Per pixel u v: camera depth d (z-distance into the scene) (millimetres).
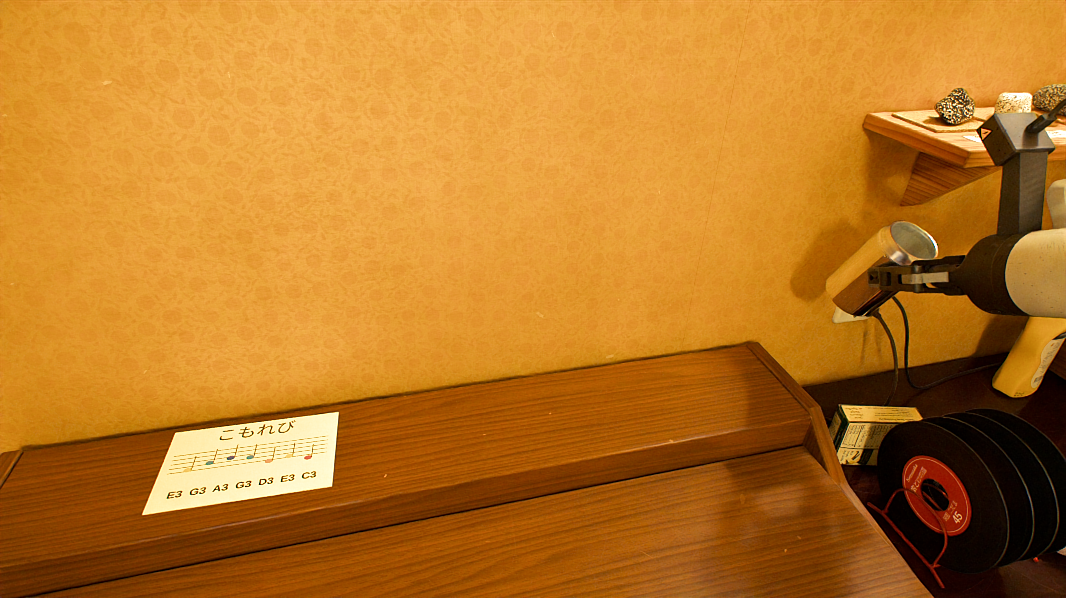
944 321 1029
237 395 743
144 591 591
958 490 665
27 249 591
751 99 708
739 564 635
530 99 640
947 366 1059
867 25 696
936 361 1086
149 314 658
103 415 710
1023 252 487
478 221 701
